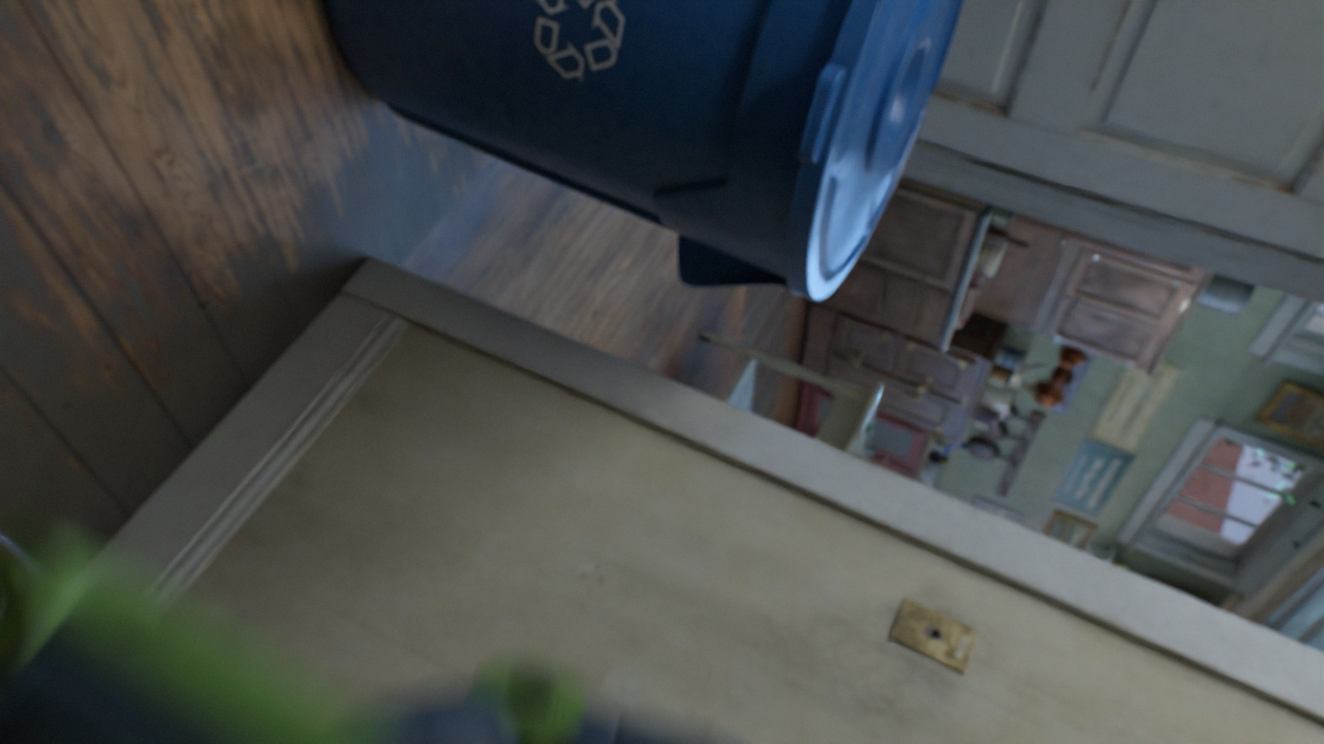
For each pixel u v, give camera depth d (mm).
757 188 1536
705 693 1639
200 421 1865
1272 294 5588
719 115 1519
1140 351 5766
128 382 1688
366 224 2077
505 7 1605
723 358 5052
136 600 87
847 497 1806
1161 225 2274
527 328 2019
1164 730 1613
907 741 1600
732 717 1619
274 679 83
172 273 1683
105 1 1425
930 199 5229
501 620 1708
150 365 1714
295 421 1911
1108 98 2090
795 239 1544
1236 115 2002
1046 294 5783
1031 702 1633
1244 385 6091
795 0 1431
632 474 1857
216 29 1593
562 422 1921
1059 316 5828
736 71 1486
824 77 1385
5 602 84
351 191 2000
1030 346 6598
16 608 83
